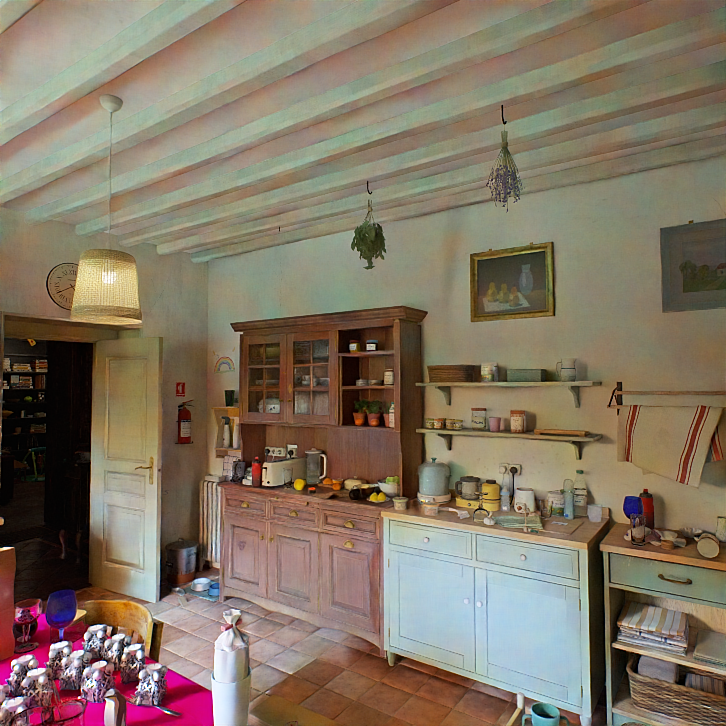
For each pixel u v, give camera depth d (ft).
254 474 12.739
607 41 6.161
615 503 9.724
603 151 8.493
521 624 8.761
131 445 13.712
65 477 16.596
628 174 9.780
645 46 6.003
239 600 13.312
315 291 13.956
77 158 8.730
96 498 14.297
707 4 5.566
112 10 5.627
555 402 10.388
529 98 6.946
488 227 11.291
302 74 6.796
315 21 5.807
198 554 15.850
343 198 11.292
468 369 10.857
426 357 12.031
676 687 7.887
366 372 12.793
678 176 9.324
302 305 14.198
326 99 7.194
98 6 5.567
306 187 10.304
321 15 5.713
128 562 13.634
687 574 7.726
